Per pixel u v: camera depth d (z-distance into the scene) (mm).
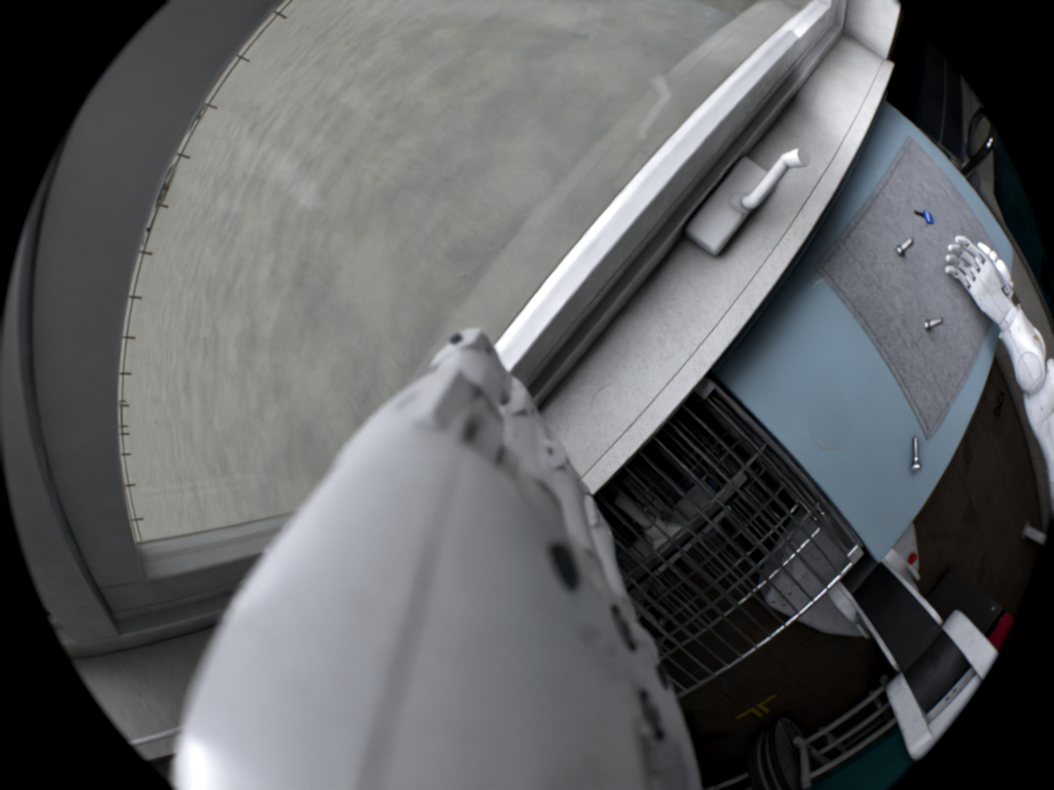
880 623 370
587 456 423
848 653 876
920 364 300
